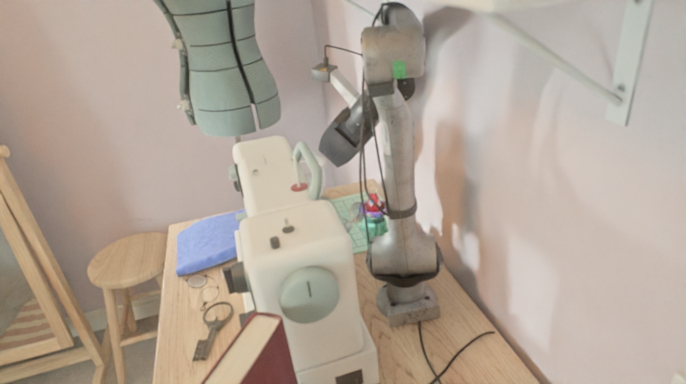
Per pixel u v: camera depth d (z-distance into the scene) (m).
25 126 1.495
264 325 0.493
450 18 0.690
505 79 0.590
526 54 0.538
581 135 0.482
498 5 0.218
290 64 1.657
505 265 0.698
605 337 0.517
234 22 1.124
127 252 1.587
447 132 0.787
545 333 0.633
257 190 0.660
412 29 0.529
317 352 0.595
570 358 0.590
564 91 0.491
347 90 0.906
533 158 0.570
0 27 1.359
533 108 0.548
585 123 0.472
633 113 0.413
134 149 1.630
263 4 1.542
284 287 0.515
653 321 0.445
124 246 1.622
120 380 1.590
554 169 0.536
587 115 0.467
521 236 0.637
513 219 0.647
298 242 0.533
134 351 1.772
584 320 0.546
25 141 1.515
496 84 0.612
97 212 1.692
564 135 0.507
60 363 1.638
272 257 0.516
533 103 0.546
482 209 0.728
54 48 1.422
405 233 0.706
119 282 1.440
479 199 0.730
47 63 1.435
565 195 0.528
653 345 0.452
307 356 0.593
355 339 0.605
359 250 0.954
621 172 0.441
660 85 0.381
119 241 1.651
